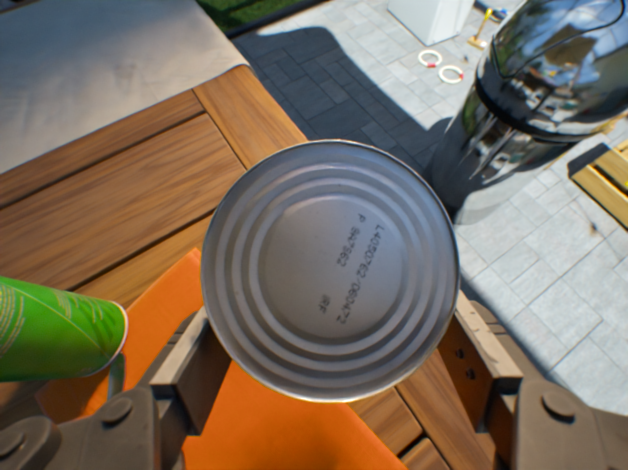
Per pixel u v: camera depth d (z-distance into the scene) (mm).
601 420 52
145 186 300
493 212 1106
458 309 78
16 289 165
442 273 78
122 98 352
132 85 361
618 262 1022
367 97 1362
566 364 888
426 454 204
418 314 77
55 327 178
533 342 916
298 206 76
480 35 1540
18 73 374
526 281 995
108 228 281
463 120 765
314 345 74
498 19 1571
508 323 940
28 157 317
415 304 77
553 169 1183
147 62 378
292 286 74
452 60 1462
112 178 305
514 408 54
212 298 72
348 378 74
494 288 987
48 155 318
